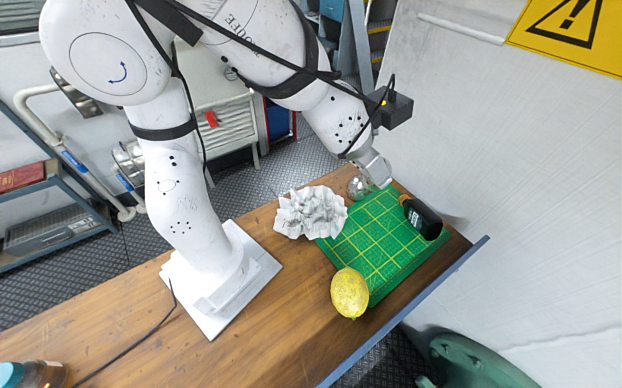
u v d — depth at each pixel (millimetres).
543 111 416
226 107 1414
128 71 172
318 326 465
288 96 237
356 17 2255
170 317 468
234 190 1781
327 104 291
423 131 630
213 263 415
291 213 616
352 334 458
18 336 440
